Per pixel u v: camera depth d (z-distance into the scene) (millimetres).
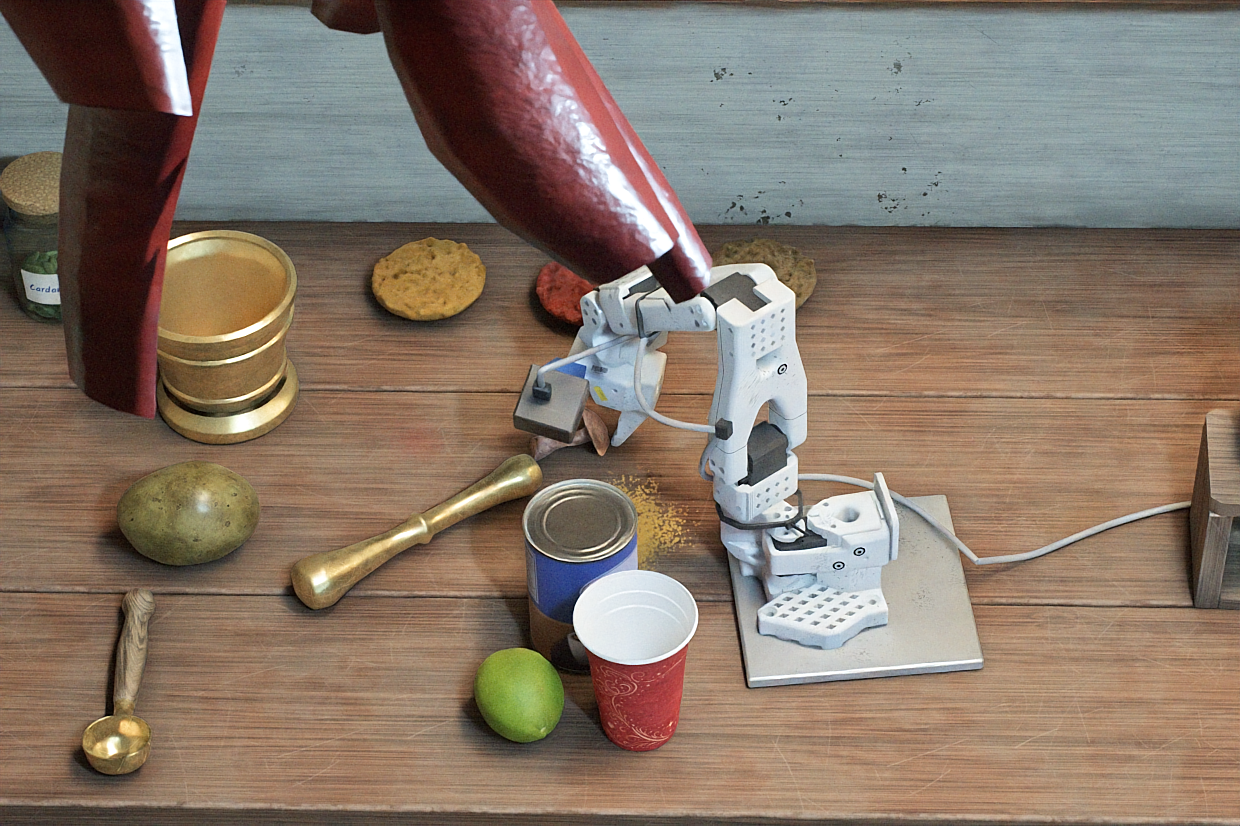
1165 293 2335
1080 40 2263
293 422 2255
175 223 2419
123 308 316
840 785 2000
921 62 2283
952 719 2038
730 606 2115
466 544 2162
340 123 2344
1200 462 2108
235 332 2157
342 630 2107
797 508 2166
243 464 2224
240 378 2201
